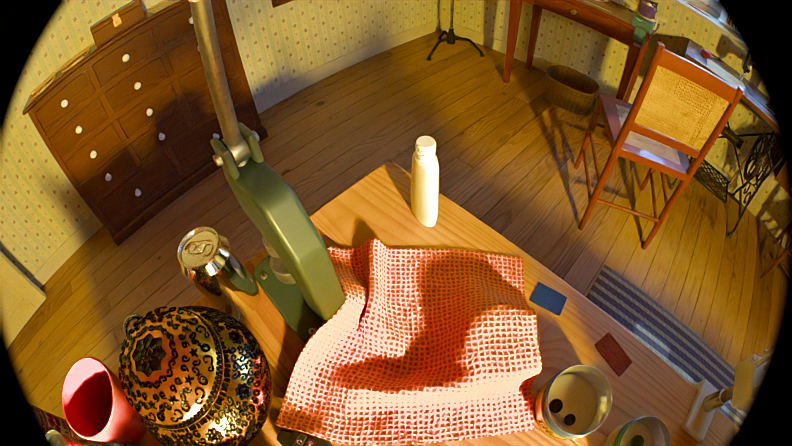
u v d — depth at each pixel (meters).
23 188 1.038
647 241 1.294
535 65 2.267
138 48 1.053
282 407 0.353
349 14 2.033
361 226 0.517
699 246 1.313
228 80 1.504
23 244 1.143
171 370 0.238
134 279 1.357
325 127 1.889
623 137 1.024
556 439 0.325
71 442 0.221
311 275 0.325
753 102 0.853
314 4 1.811
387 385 0.370
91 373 0.308
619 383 0.353
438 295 0.444
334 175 1.661
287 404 0.357
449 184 1.596
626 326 1.130
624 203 1.494
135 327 0.266
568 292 0.436
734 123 1.280
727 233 1.340
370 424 0.351
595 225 1.425
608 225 1.422
